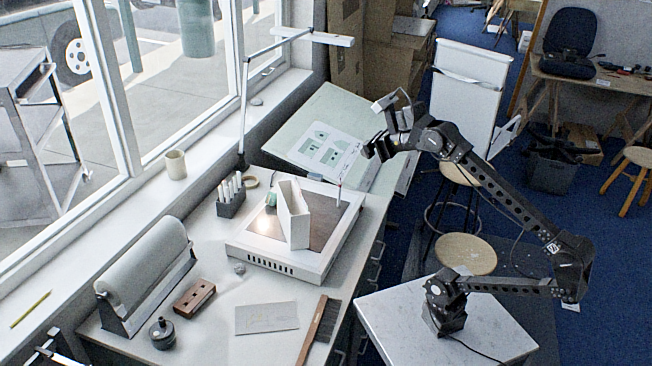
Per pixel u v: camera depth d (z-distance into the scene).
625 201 3.264
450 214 3.233
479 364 1.212
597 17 3.887
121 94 1.413
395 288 1.425
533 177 3.492
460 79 2.713
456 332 1.296
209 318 1.302
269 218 1.594
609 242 3.059
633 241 3.081
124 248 1.364
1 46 2.653
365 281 1.695
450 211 3.262
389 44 3.566
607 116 4.314
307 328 1.291
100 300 1.149
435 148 1.037
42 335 1.155
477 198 2.560
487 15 8.182
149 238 1.288
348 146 2.256
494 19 8.088
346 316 1.409
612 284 2.730
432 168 3.740
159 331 1.196
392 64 3.662
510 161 3.901
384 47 3.606
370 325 1.302
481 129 2.880
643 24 3.798
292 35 2.010
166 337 1.184
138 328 1.257
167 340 1.191
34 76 2.547
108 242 1.369
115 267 1.188
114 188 1.512
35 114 2.782
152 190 1.601
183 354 1.201
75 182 3.021
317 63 2.743
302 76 2.577
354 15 3.127
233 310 1.331
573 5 3.899
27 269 1.225
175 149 1.767
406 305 1.370
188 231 1.610
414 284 1.443
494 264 2.184
